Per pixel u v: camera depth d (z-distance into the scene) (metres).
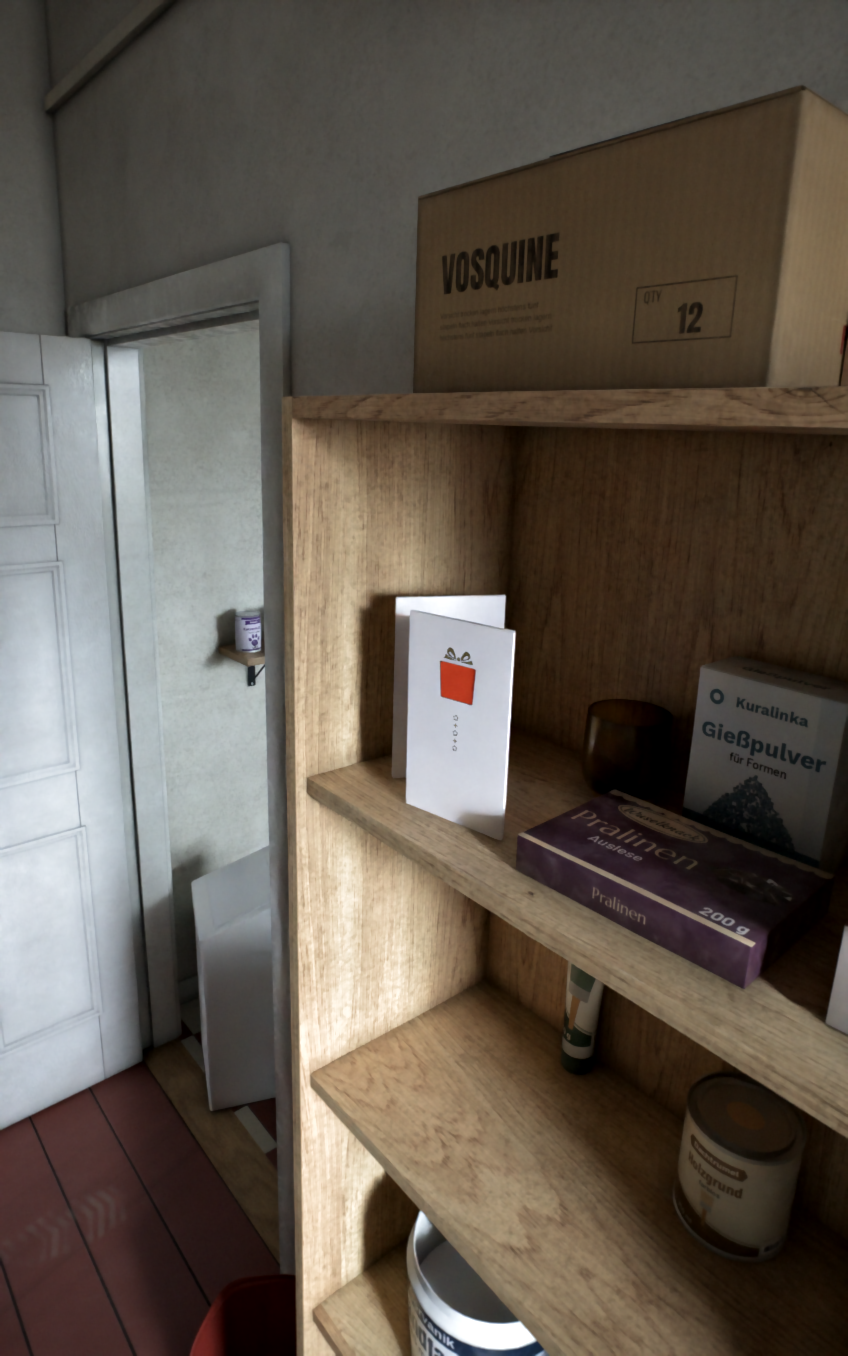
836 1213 0.717
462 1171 0.772
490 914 1.030
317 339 1.183
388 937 0.920
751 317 0.437
